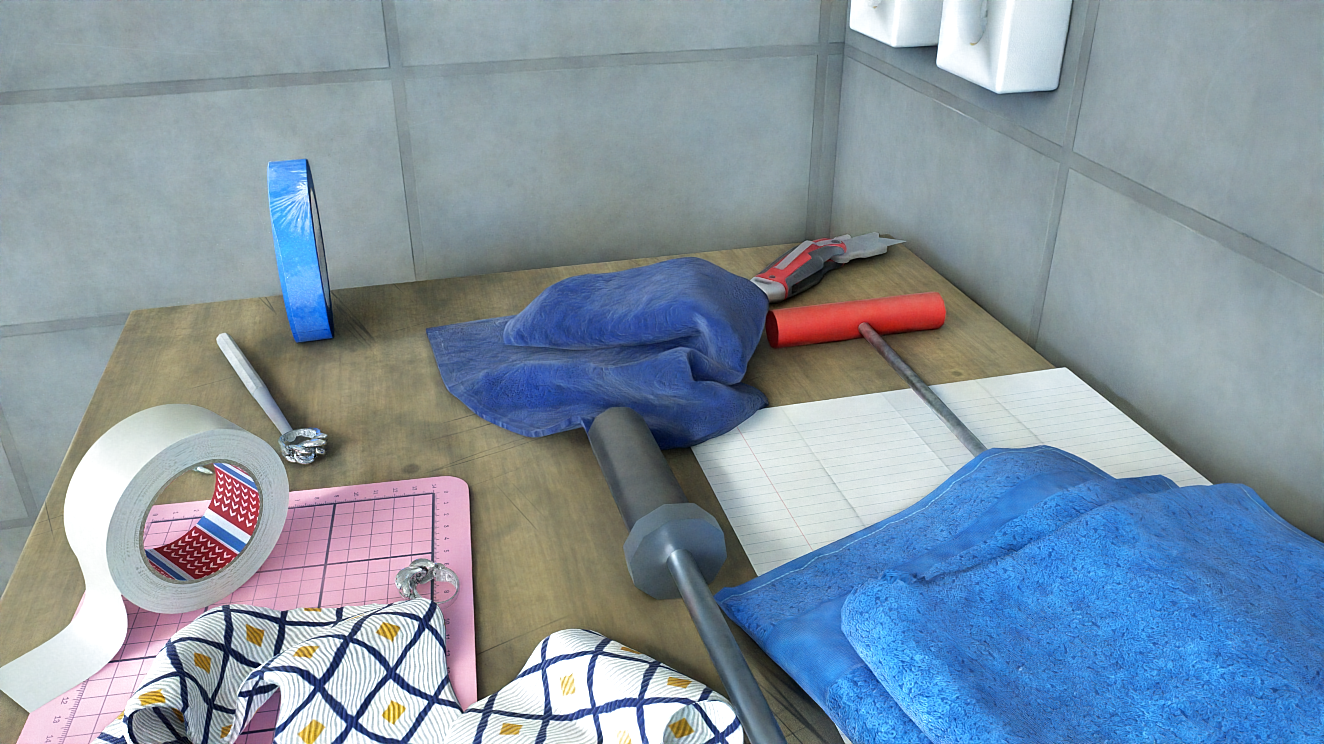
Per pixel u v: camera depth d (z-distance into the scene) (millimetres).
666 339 641
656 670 397
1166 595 405
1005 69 643
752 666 433
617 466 506
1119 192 617
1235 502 481
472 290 774
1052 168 678
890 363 645
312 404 626
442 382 649
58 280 889
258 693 392
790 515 526
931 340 699
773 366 667
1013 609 413
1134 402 627
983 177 761
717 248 1034
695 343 650
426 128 908
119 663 430
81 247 881
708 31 931
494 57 895
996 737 345
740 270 806
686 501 483
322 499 534
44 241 871
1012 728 350
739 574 486
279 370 664
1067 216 669
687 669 432
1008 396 631
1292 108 488
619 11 903
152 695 363
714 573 469
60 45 806
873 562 477
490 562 494
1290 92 488
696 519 452
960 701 359
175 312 742
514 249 981
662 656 438
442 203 943
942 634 390
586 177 966
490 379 620
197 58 836
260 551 476
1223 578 417
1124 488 487
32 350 911
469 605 463
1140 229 603
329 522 517
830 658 407
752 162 1001
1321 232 481
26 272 879
